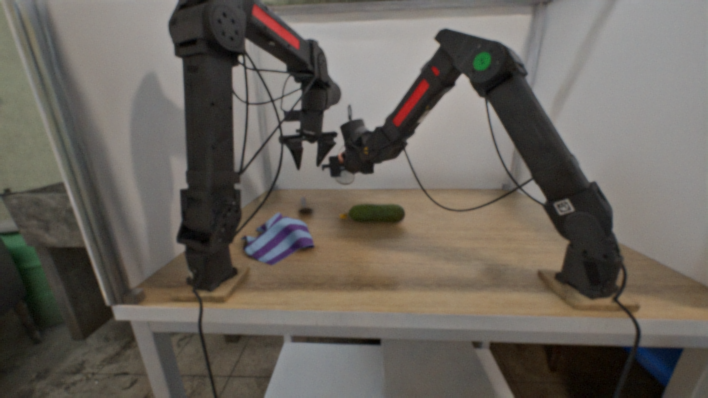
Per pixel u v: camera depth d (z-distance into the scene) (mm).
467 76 401
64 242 1241
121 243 402
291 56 510
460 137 904
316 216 716
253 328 396
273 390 956
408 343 950
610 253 334
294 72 576
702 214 411
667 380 695
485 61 380
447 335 381
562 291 383
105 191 377
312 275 450
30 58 289
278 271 463
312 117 615
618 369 1256
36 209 1186
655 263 469
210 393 1177
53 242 1243
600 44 591
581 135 643
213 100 365
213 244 375
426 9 797
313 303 383
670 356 753
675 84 447
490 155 917
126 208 410
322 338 1458
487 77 383
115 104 392
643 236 498
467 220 672
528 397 1139
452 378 822
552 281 405
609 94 569
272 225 545
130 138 417
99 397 1167
